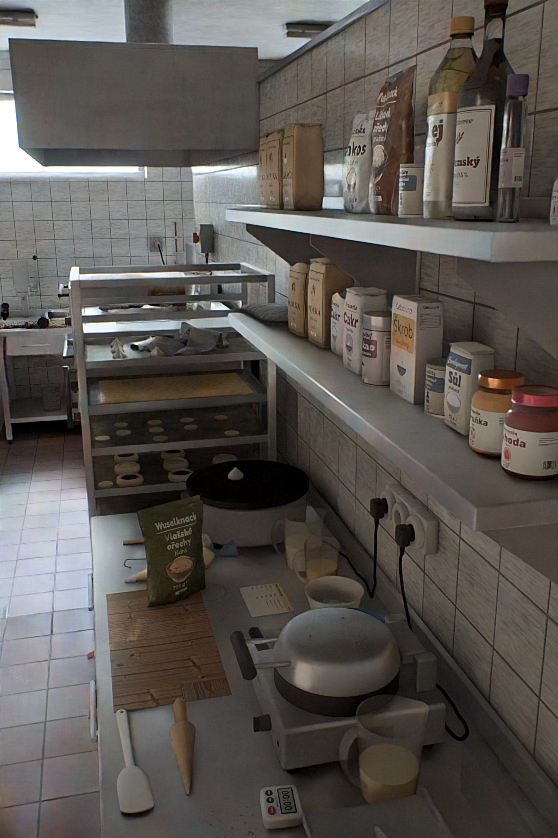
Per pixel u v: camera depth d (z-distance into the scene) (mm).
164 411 2897
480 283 951
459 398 1120
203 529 2200
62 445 5984
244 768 1354
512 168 969
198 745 1411
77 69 2697
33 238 6325
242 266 2800
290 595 1936
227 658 1675
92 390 2700
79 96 2721
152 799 1278
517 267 958
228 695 1551
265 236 2145
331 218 1300
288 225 1571
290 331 1976
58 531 4451
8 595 3738
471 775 1334
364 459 2009
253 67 2831
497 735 1372
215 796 1292
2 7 4570
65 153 4472
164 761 1372
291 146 1805
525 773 1286
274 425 2563
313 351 1742
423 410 1261
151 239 6502
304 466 2603
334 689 1322
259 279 2423
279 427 2919
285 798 1255
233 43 5690
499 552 1356
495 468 992
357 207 1541
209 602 1905
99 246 6462
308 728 1314
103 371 3012
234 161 3397
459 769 1348
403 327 1305
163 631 1777
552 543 1080
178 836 1212
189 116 2823
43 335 5871
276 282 2802
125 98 2757
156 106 2788
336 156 2055
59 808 2436
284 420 2836
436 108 1117
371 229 1121
